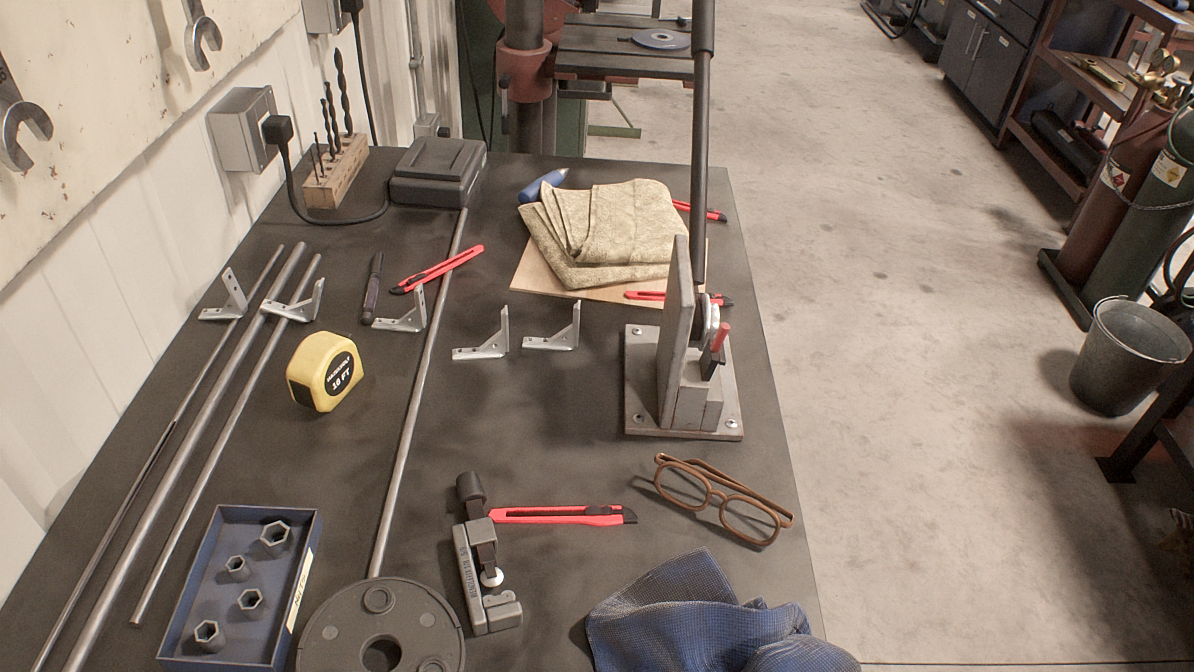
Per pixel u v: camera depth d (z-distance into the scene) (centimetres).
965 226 279.6
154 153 74.2
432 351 78.0
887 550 165.7
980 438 193.9
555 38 177.9
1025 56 314.9
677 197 106.3
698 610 51.0
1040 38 302.4
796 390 204.7
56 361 59.5
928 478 182.5
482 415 72.1
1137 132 213.5
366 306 82.0
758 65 399.8
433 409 72.3
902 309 236.1
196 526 60.4
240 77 88.9
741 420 72.0
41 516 59.8
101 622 52.3
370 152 112.4
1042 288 250.4
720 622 50.6
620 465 68.2
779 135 331.2
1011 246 270.6
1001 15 332.8
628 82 124.9
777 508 62.1
